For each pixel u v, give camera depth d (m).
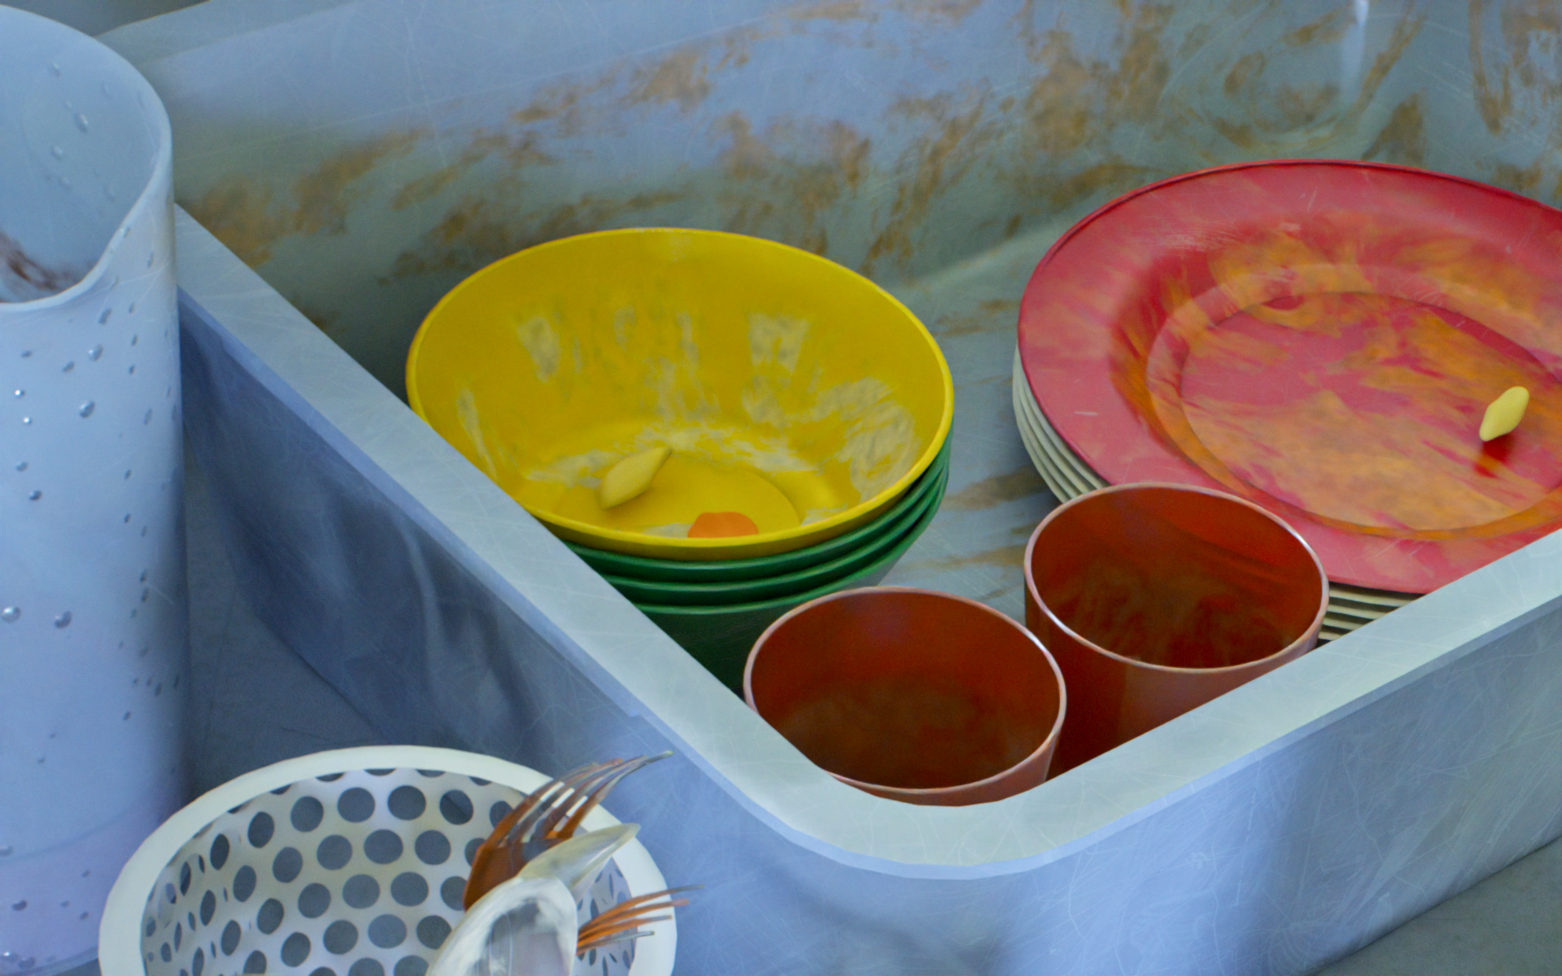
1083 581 1.107
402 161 1.046
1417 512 1.114
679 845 0.886
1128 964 0.905
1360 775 0.922
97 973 0.942
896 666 1.067
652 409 1.086
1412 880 0.994
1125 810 0.811
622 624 0.834
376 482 0.896
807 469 1.080
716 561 0.978
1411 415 1.151
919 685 1.062
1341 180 1.215
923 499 1.022
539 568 0.845
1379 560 1.069
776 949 0.873
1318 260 1.200
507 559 0.845
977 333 1.194
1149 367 1.145
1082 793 0.813
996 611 1.091
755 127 1.130
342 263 1.048
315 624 1.008
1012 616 1.091
